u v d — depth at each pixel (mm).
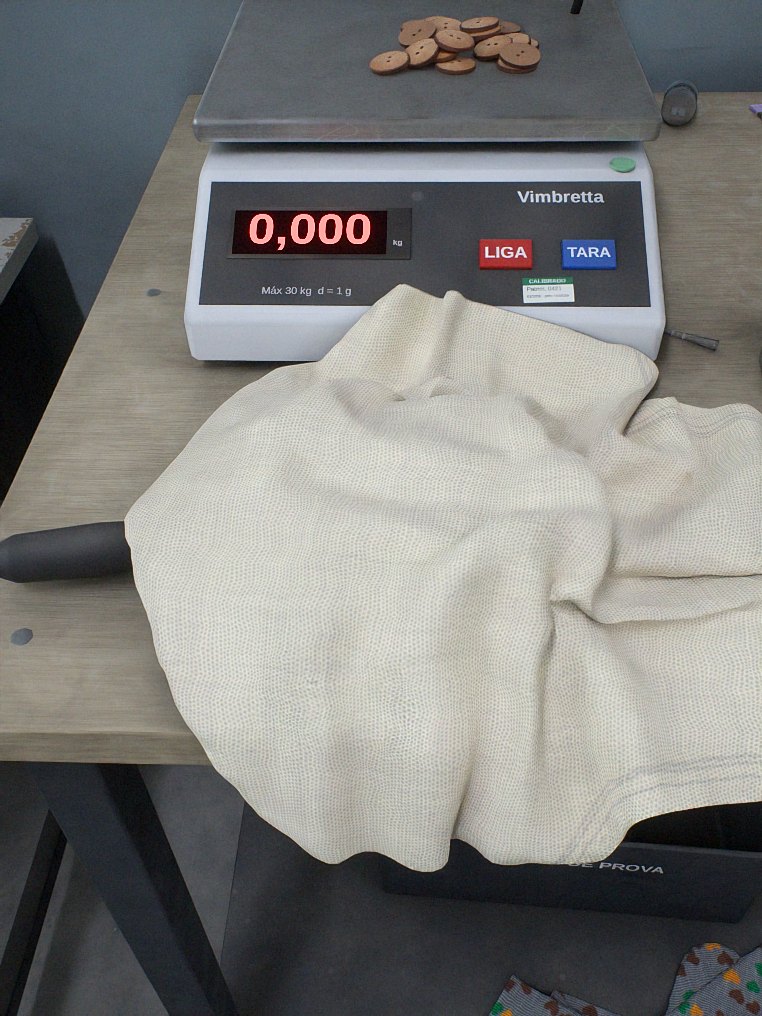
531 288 553
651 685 409
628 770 375
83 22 885
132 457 531
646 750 379
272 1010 967
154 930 656
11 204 1023
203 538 417
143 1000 1143
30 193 1013
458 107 586
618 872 951
